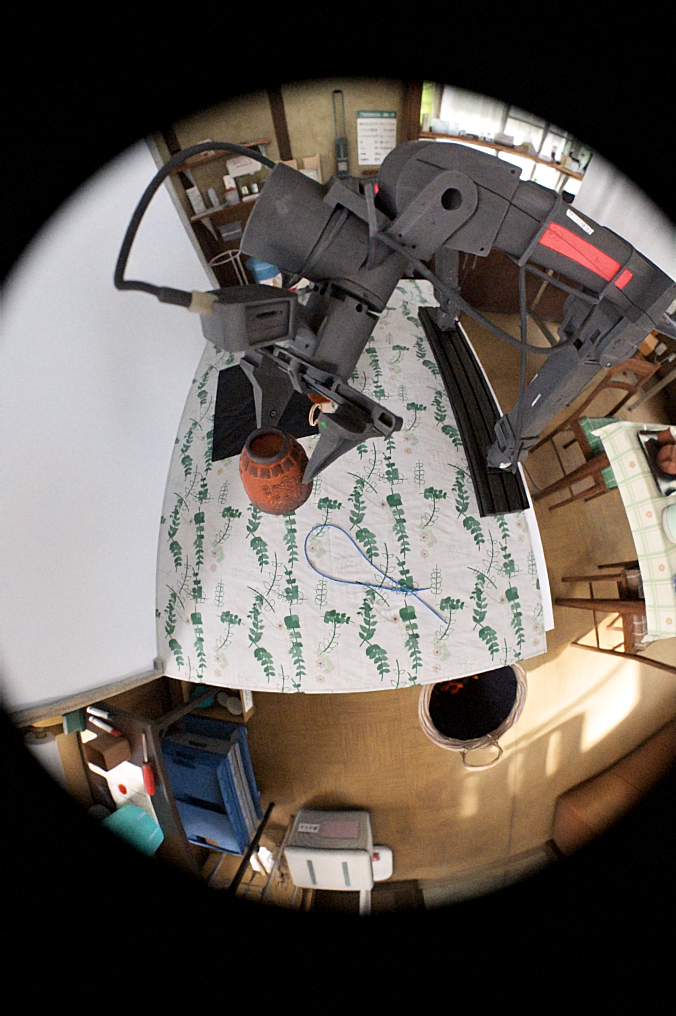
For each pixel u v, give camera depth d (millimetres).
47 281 169
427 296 810
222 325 93
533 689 956
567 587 1120
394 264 127
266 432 207
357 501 550
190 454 611
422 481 560
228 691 1015
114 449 407
